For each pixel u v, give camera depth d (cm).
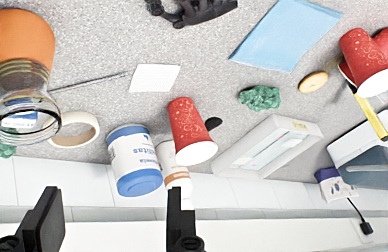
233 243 99.7
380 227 159.8
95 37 60.6
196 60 72.2
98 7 56.2
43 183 80.2
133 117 81.0
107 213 86.2
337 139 123.9
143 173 76.9
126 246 79.3
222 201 113.0
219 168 106.9
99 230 77.3
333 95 99.1
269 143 107.2
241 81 82.0
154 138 90.3
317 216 142.2
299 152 112.6
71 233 73.2
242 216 115.1
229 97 85.6
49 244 20.4
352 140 118.4
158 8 57.1
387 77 78.0
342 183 141.7
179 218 19.8
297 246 116.5
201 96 82.1
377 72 72.5
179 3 60.0
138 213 91.6
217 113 89.6
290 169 133.4
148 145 81.2
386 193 196.4
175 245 18.4
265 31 70.0
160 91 76.5
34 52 50.0
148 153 80.0
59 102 70.4
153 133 88.4
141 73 69.9
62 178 83.7
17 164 78.8
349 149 118.7
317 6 69.5
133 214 90.5
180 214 20.1
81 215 81.9
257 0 64.4
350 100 104.3
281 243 112.3
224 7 60.9
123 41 63.0
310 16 70.6
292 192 140.0
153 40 64.8
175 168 89.3
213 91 81.9
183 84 76.9
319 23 73.0
